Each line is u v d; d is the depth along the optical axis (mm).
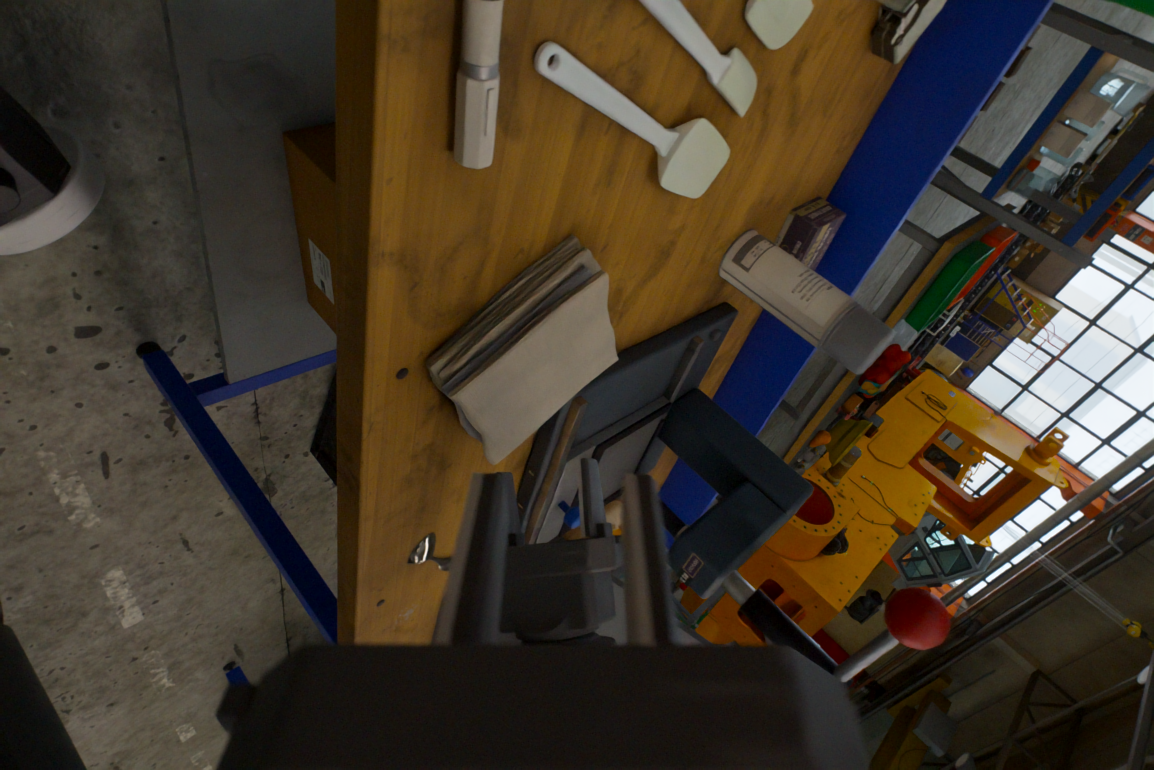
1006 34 678
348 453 525
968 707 22742
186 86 890
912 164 783
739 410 1104
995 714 22100
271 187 1073
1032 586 19668
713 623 6051
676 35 428
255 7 886
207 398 1265
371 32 299
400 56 311
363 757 104
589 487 495
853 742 119
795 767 105
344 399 488
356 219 374
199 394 1247
